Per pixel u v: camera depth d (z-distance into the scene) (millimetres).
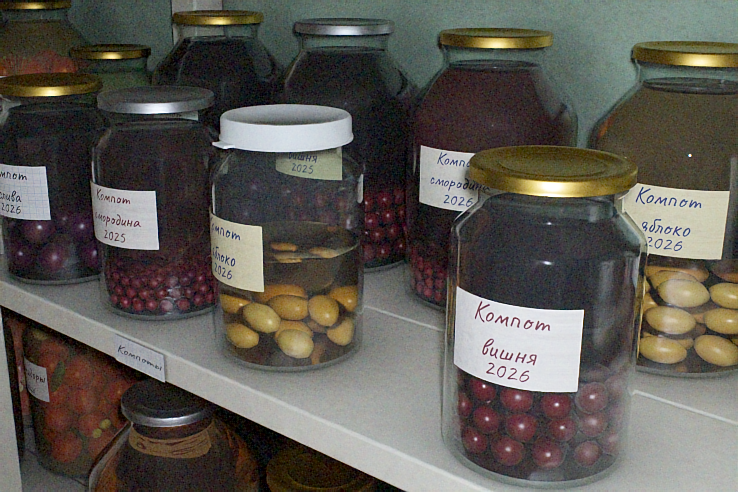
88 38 1185
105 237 700
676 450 533
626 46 726
